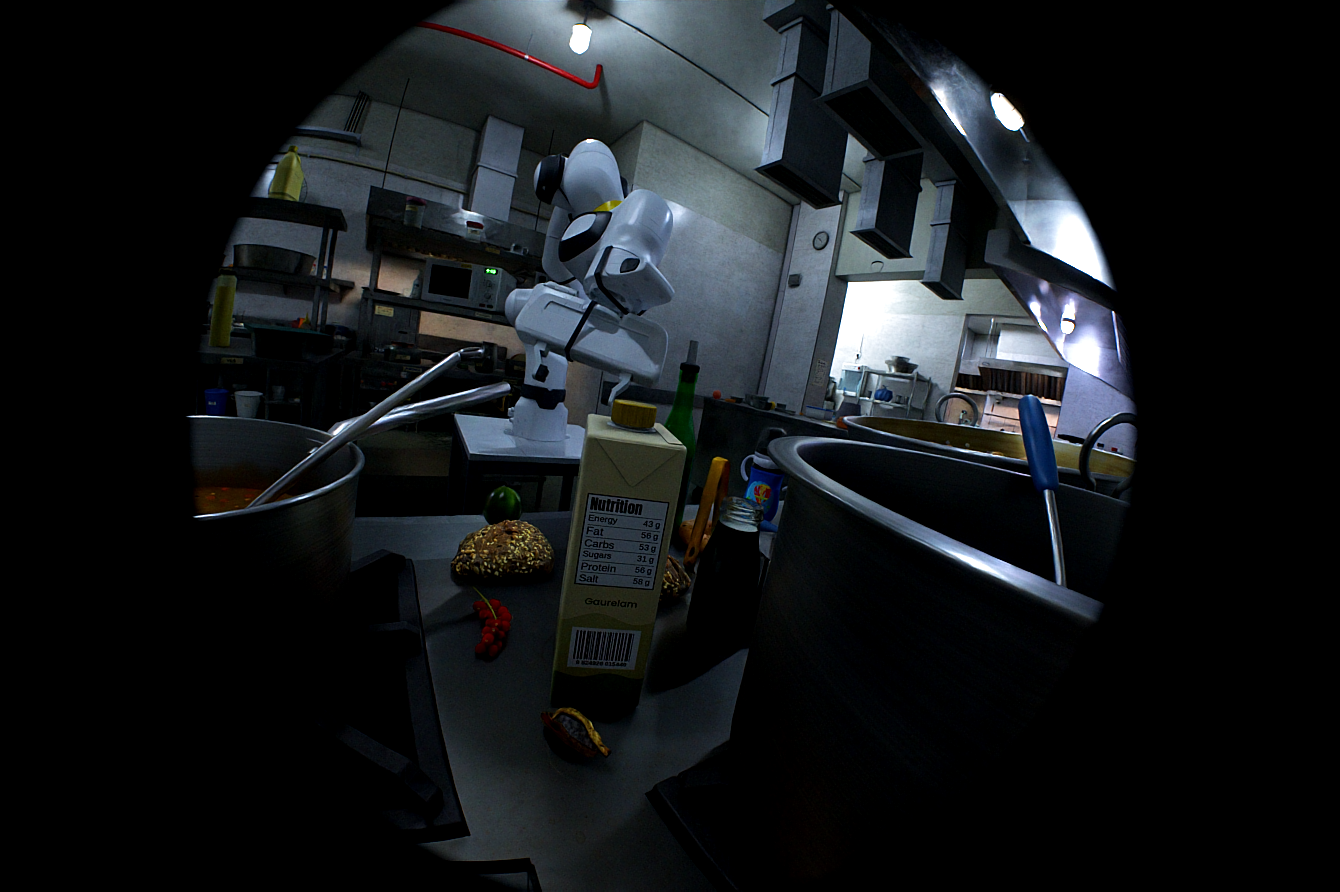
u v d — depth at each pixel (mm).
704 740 273
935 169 3010
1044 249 1758
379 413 288
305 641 197
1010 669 77
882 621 110
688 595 472
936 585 97
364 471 2240
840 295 4737
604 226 574
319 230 3790
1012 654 78
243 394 3414
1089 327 3246
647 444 260
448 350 4759
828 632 131
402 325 3995
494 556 424
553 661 302
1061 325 3506
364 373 3841
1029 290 2902
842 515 135
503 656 320
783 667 154
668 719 288
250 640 161
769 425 3033
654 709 296
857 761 108
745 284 4960
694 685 329
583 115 3866
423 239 2206
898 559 109
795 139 2025
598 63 3040
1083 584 285
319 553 201
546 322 526
